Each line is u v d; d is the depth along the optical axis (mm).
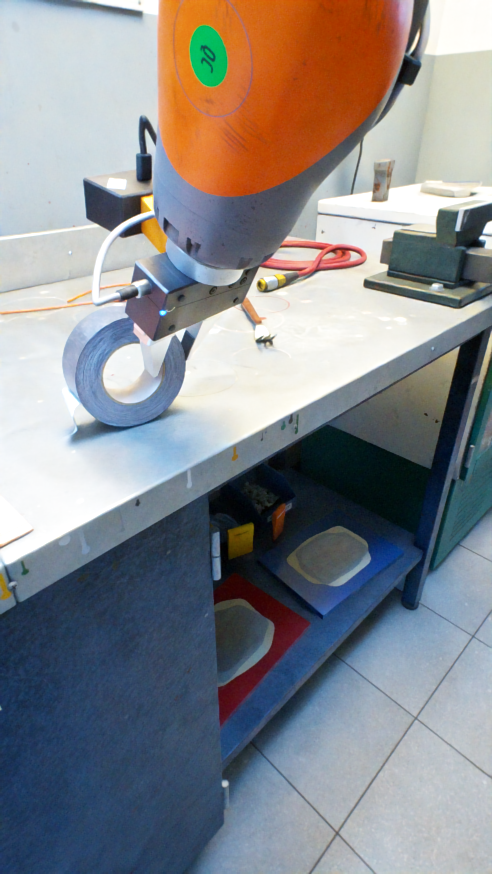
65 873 578
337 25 227
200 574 550
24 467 436
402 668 1265
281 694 976
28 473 429
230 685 976
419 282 867
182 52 256
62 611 425
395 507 1489
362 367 615
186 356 496
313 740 1120
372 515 1415
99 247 965
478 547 1621
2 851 486
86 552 389
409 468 1400
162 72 277
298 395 552
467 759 1094
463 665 1274
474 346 1009
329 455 1599
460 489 1371
